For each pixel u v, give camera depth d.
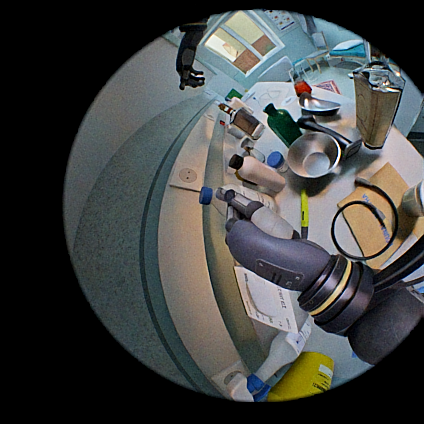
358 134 0.128
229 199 0.105
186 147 0.234
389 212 0.086
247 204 0.098
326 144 0.167
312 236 0.201
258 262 0.070
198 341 0.053
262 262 0.068
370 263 0.097
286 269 0.060
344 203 0.158
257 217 0.084
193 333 0.060
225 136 0.500
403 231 0.057
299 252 0.061
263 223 0.079
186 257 0.142
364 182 0.122
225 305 0.167
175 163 0.192
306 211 0.205
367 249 0.109
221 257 0.236
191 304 0.098
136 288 0.055
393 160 0.075
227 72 0.947
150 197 0.150
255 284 0.150
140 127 0.128
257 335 0.141
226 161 0.405
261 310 0.130
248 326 0.158
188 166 0.213
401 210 0.066
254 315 0.123
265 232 0.076
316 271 0.053
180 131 0.277
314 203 0.209
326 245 0.175
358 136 0.129
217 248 0.240
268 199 0.255
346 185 0.159
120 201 0.084
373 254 0.097
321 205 0.197
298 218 0.233
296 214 0.238
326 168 0.191
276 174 0.235
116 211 0.072
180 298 0.092
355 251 0.128
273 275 0.065
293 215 0.243
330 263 0.052
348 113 0.134
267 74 1.127
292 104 0.274
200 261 0.158
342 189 0.166
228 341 0.081
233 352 0.063
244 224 0.084
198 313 0.095
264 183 0.223
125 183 0.098
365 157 0.125
